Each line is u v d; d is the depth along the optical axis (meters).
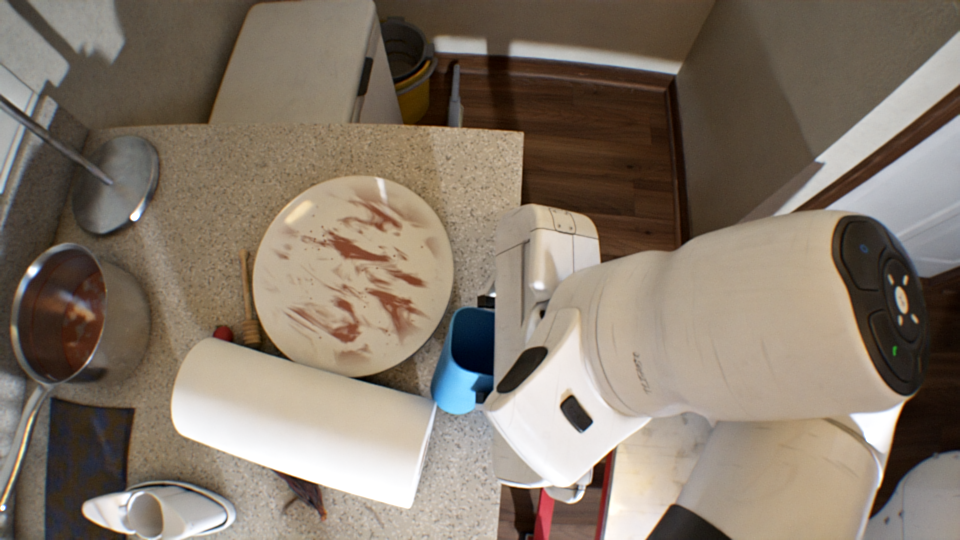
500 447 0.348
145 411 0.491
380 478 0.383
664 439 0.583
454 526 0.458
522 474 0.318
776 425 0.196
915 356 0.136
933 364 1.341
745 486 0.183
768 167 0.969
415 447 0.386
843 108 0.696
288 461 0.391
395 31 1.410
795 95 0.850
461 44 1.550
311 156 0.569
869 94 0.623
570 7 1.337
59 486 0.463
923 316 0.145
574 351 0.245
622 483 0.570
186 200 0.559
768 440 0.193
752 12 1.004
